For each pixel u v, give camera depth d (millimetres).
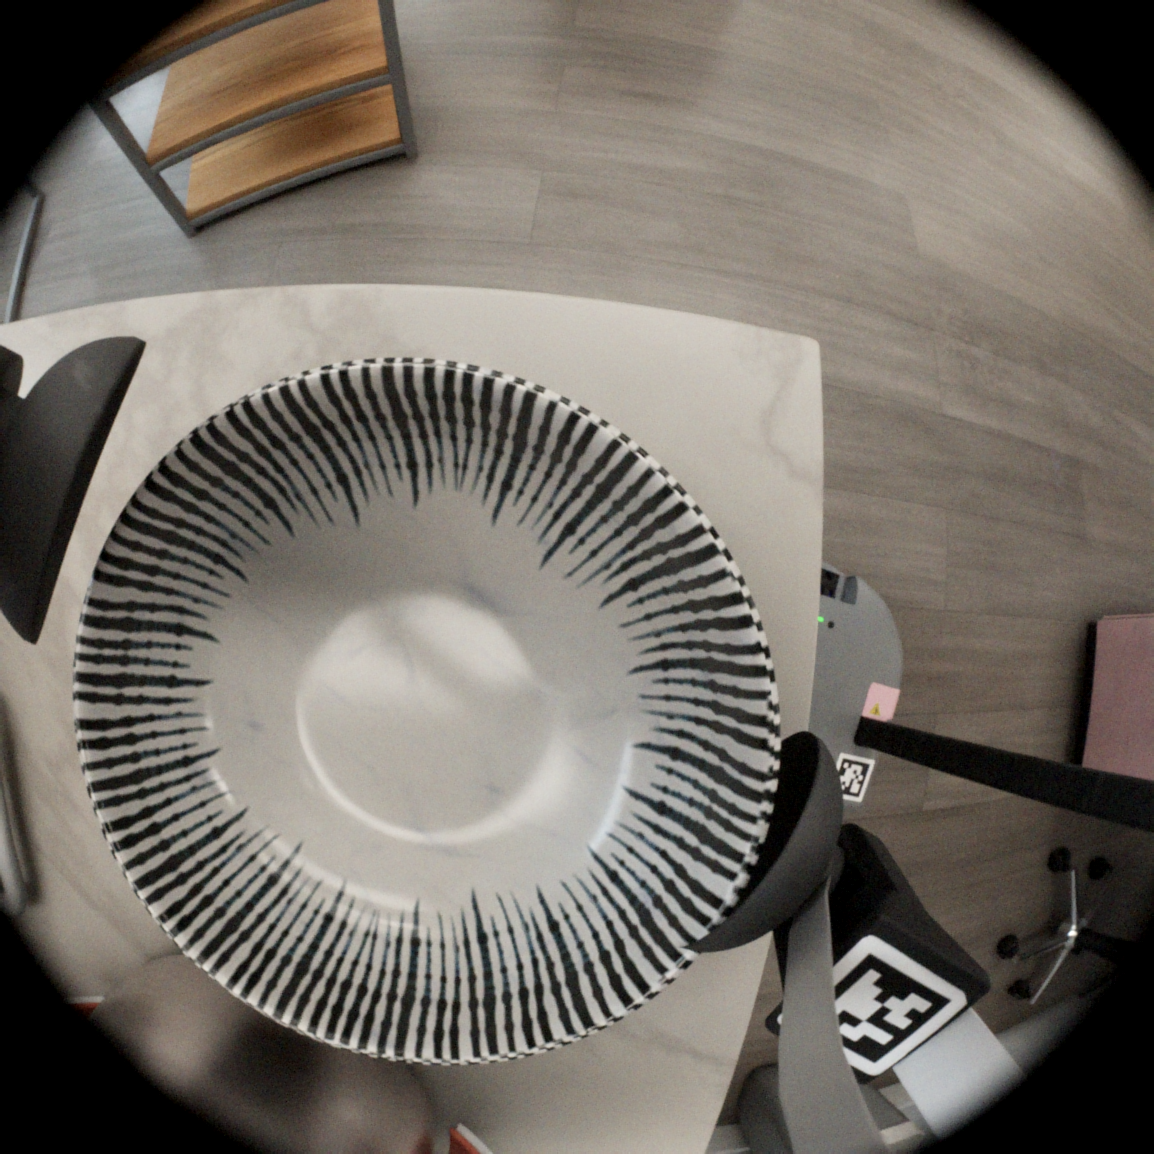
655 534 88
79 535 110
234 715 101
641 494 82
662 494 79
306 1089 69
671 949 76
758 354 129
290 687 107
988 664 945
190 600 93
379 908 99
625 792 106
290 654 107
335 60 667
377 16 684
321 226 899
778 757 77
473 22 981
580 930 93
